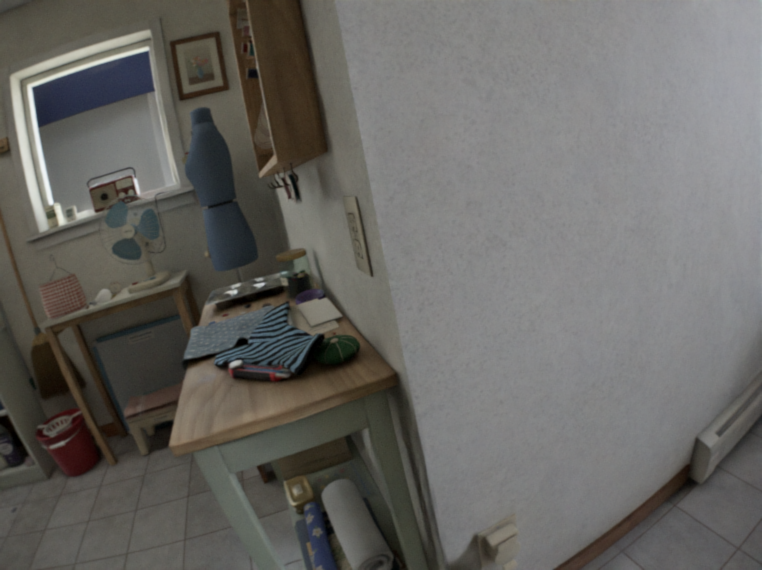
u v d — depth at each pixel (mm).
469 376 589
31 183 1548
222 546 1168
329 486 967
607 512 874
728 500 908
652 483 944
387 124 465
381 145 468
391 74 453
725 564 726
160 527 1258
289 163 715
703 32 668
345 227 651
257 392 596
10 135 1415
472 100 499
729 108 750
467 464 631
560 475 742
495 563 675
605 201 626
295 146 599
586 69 559
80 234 1674
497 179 537
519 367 625
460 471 629
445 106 487
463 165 514
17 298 1595
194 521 1289
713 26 682
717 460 993
